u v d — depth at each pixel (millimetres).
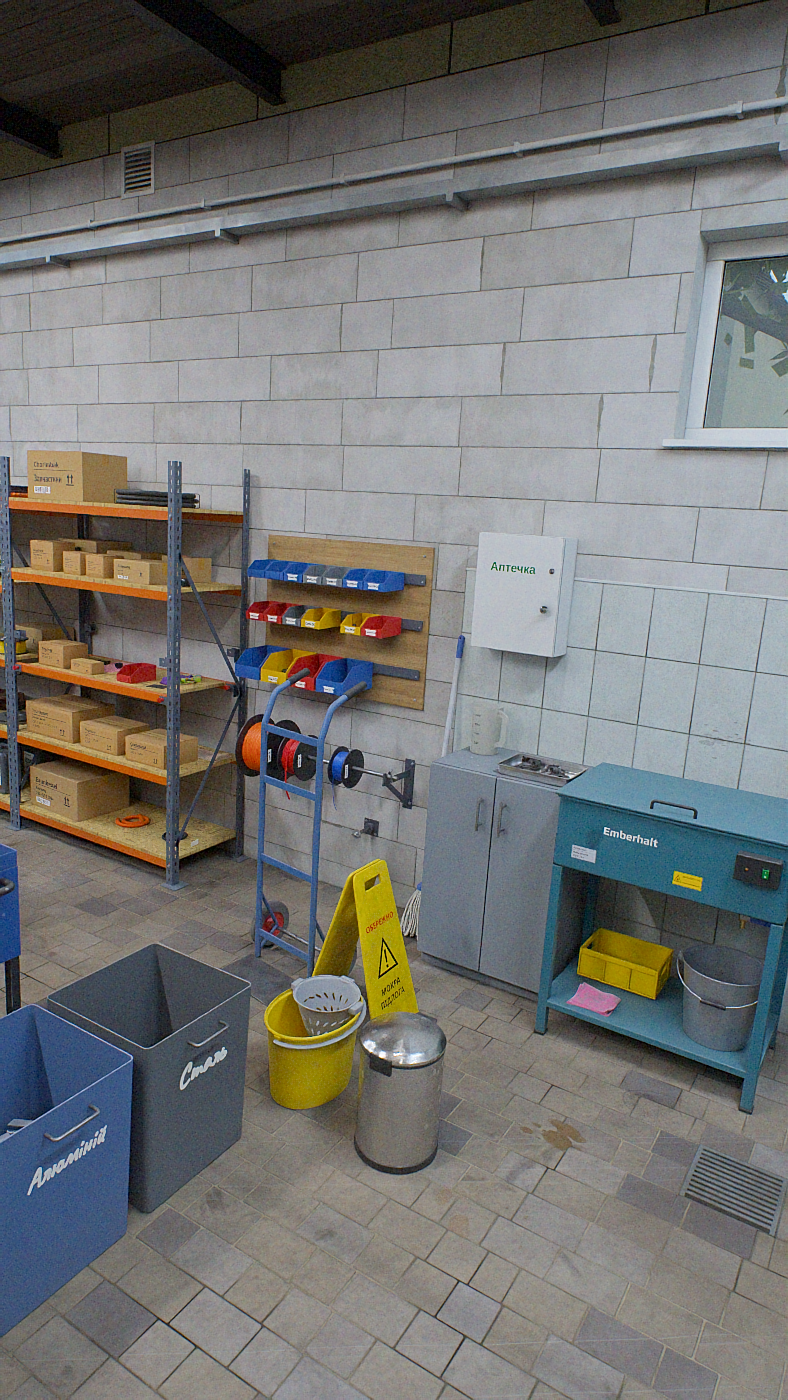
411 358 3697
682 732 3330
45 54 3820
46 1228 1978
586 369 3313
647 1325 2056
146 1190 2268
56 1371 1863
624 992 3257
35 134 4482
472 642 3580
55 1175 1971
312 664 4125
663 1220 2374
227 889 4254
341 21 3422
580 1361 1956
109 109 4318
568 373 3352
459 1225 2313
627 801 2939
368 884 3165
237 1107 2534
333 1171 2477
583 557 3432
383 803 4133
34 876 4267
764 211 2918
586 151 3191
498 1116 2747
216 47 3497
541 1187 2464
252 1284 2100
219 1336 1963
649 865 2880
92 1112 2032
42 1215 1960
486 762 3503
